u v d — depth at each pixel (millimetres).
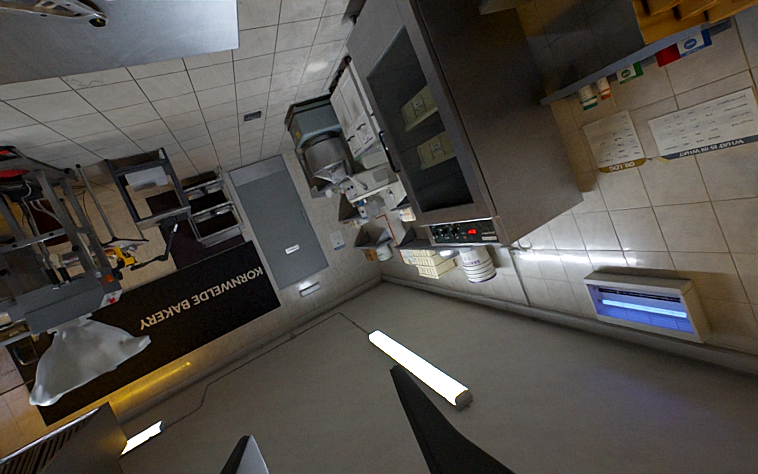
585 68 1619
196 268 4520
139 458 3125
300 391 3054
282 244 4999
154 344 4273
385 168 3557
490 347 2513
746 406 1445
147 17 382
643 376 1755
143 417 4060
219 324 4569
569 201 1795
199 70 2039
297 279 5040
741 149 1286
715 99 1289
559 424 1669
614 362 1911
